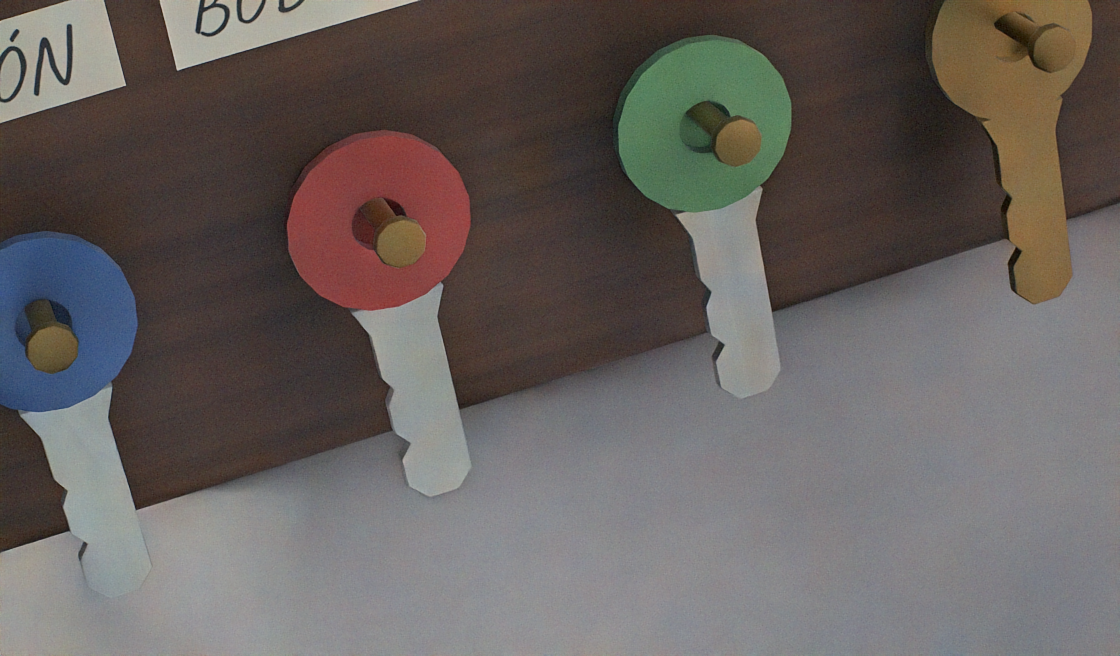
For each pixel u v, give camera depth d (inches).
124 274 14.07
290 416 14.77
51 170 13.68
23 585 15.47
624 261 14.94
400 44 13.93
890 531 17.16
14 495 14.49
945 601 17.57
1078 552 17.73
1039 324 16.75
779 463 16.65
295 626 16.15
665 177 14.12
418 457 14.34
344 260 13.80
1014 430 17.08
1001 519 17.39
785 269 15.27
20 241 13.28
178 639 15.95
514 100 14.28
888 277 16.25
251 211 14.12
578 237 14.78
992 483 17.23
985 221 15.53
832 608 17.31
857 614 17.40
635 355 15.97
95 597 15.65
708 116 13.84
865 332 16.38
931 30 14.24
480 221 14.55
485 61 14.12
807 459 16.70
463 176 14.40
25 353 13.00
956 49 14.30
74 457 13.80
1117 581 17.95
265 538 15.80
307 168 13.60
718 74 13.98
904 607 17.49
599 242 14.83
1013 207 14.77
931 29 14.24
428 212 13.82
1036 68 14.48
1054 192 14.81
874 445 16.80
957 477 17.12
